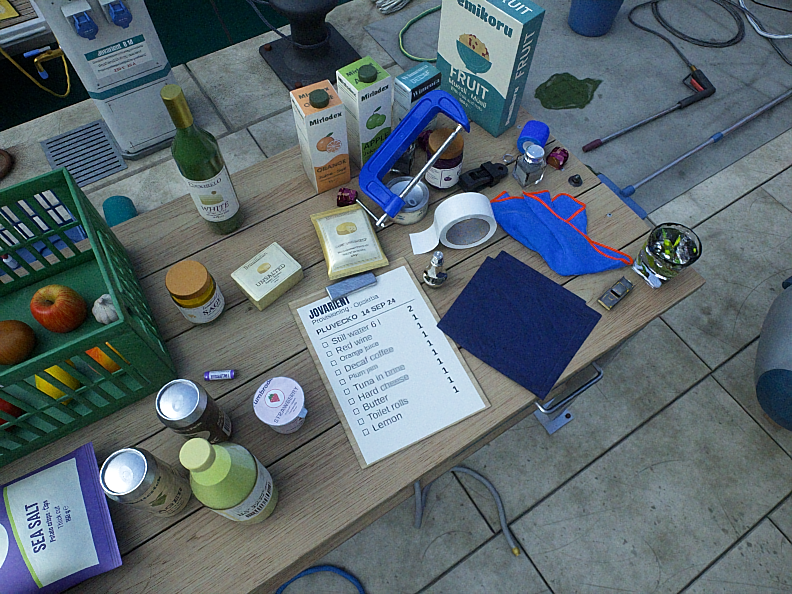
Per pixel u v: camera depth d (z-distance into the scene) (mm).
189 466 561
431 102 1027
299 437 861
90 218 833
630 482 1667
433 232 1030
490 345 938
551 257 1018
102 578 761
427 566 1545
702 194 2214
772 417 1248
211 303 902
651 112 2424
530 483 1659
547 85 2492
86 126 2309
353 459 846
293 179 1109
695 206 2183
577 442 1722
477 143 1167
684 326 1925
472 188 1079
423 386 901
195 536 790
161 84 2054
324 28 2379
